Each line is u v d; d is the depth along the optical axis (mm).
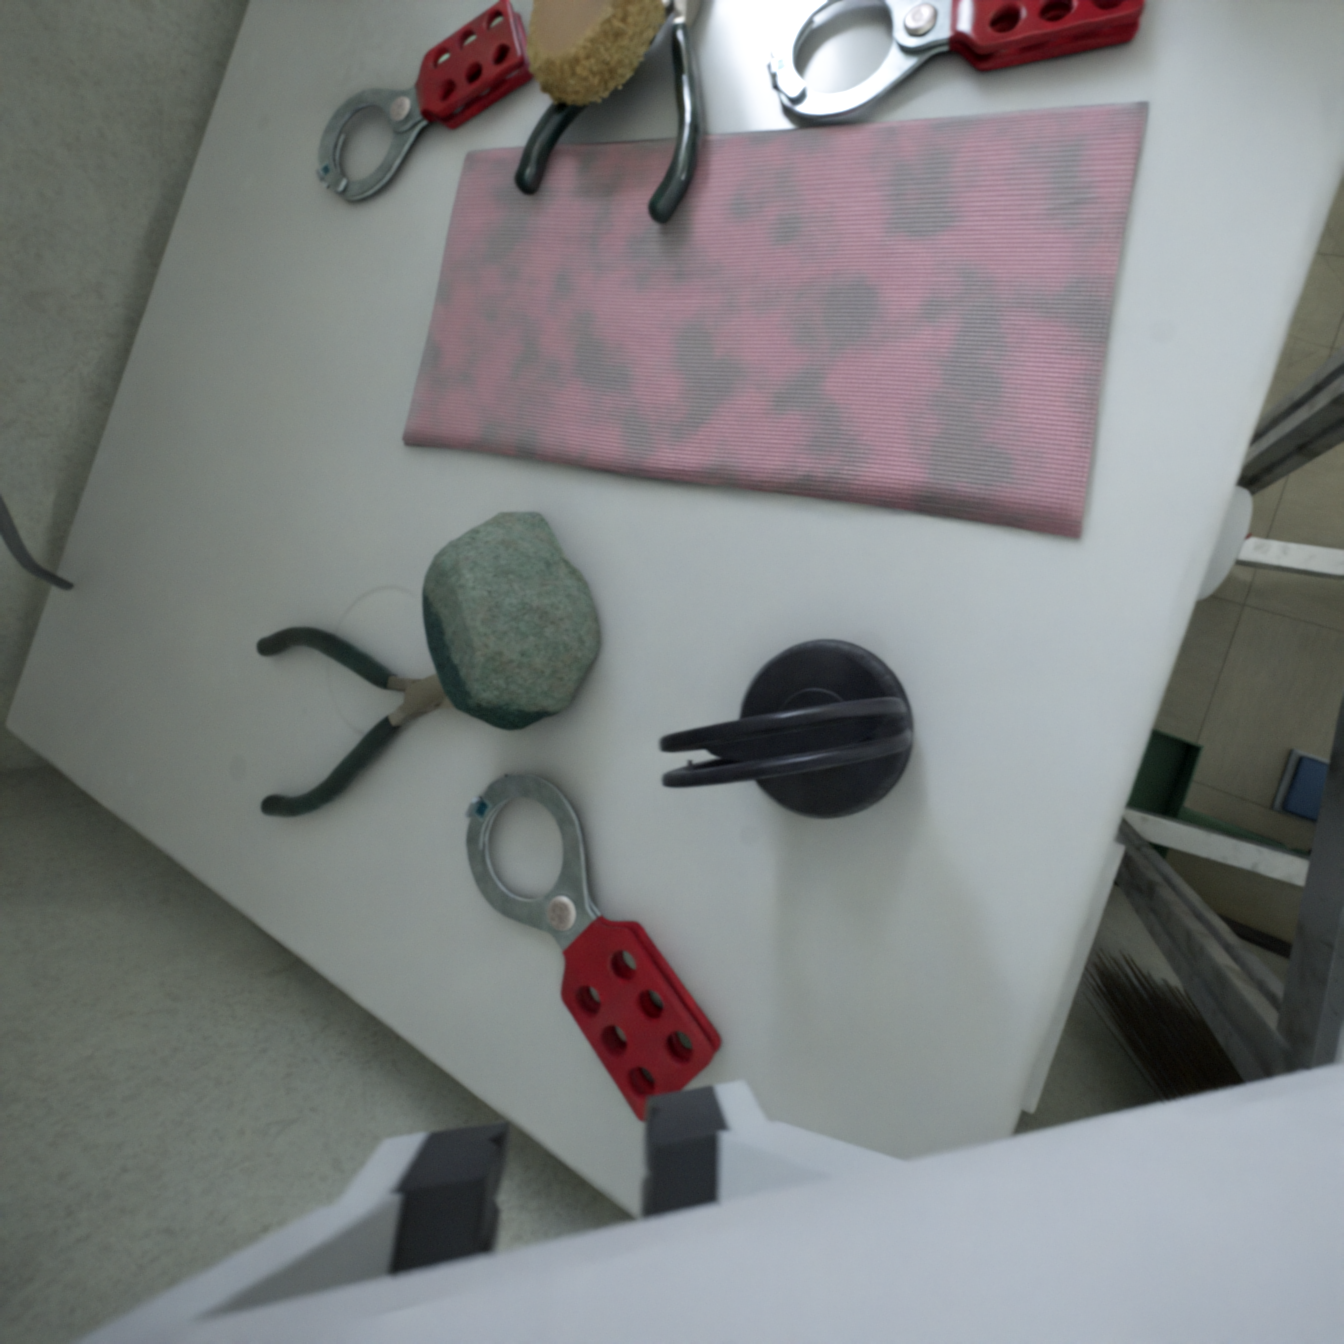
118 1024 240
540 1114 205
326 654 246
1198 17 176
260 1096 231
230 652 275
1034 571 175
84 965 258
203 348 304
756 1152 66
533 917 208
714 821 196
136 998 252
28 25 286
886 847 179
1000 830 170
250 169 307
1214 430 164
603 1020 191
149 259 345
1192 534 163
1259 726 913
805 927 184
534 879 215
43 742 311
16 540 273
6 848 303
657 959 194
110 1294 169
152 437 309
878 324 193
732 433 204
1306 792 872
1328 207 164
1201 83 174
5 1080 209
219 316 302
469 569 188
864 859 181
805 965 183
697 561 208
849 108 202
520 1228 217
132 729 290
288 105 303
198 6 332
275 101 306
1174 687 952
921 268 191
